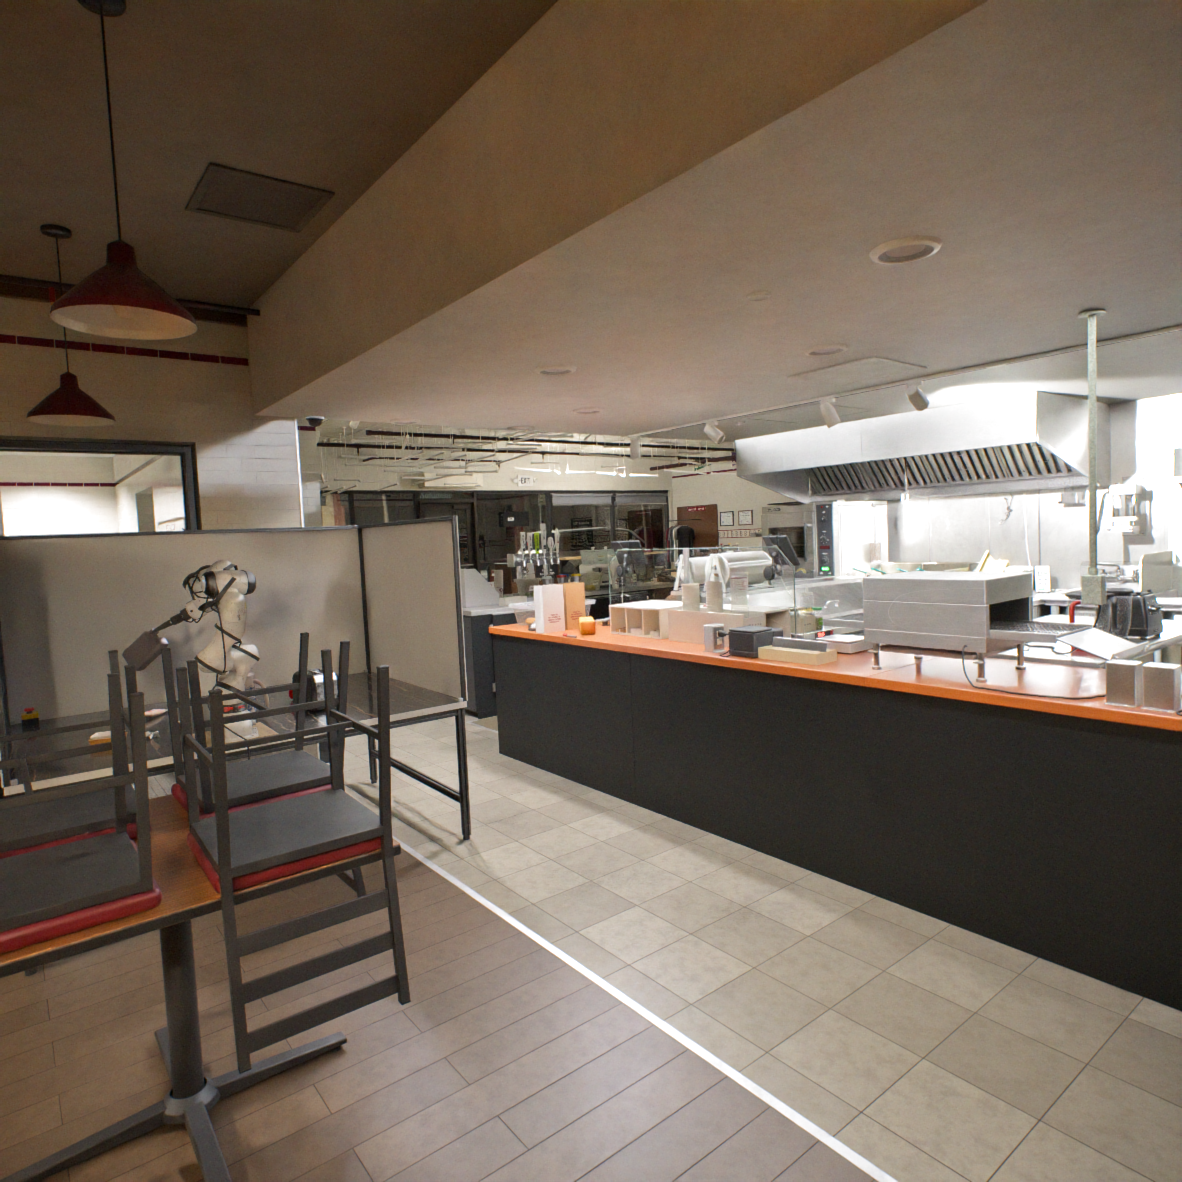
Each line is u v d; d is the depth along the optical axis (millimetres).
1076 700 2505
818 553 6628
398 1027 2402
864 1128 1917
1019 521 6212
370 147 2684
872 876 3111
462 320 2750
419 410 4581
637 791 4245
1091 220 2077
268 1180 1842
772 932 2863
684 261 2251
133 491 7387
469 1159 1877
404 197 2762
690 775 3903
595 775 4541
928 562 6695
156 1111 2006
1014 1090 2021
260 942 1714
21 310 3829
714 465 14776
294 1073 2213
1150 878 2344
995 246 2244
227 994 2623
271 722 3567
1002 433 5063
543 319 2784
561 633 4836
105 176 2804
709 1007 2431
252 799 2189
